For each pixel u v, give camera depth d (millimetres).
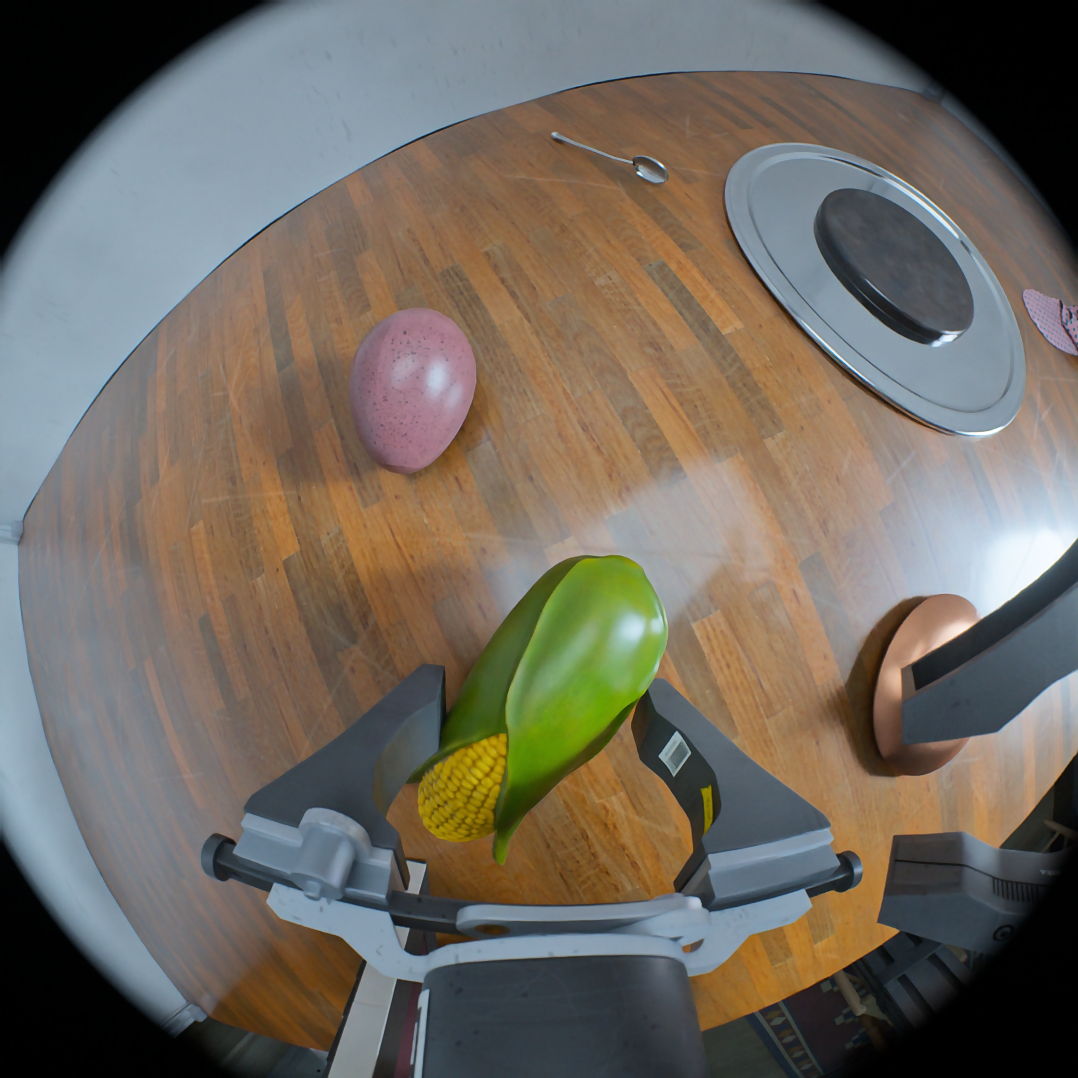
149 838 215
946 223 177
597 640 132
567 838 181
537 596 147
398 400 156
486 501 202
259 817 76
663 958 51
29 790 191
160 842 213
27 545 284
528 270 214
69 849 204
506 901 180
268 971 189
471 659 196
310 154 212
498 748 131
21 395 189
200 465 232
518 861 182
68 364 218
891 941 166
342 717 201
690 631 185
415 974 55
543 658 132
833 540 179
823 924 152
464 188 229
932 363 176
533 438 202
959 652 61
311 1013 181
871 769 163
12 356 153
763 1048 693
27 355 168
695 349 197
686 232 205
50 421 243
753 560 184
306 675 206
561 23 163
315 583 210
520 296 212
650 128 219
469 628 197
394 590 204
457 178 232
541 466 201
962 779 149
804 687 174
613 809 180
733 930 66
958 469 170
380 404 157
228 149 166
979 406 169
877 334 183
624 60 211
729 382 193
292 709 205
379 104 198
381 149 242
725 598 184
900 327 181
